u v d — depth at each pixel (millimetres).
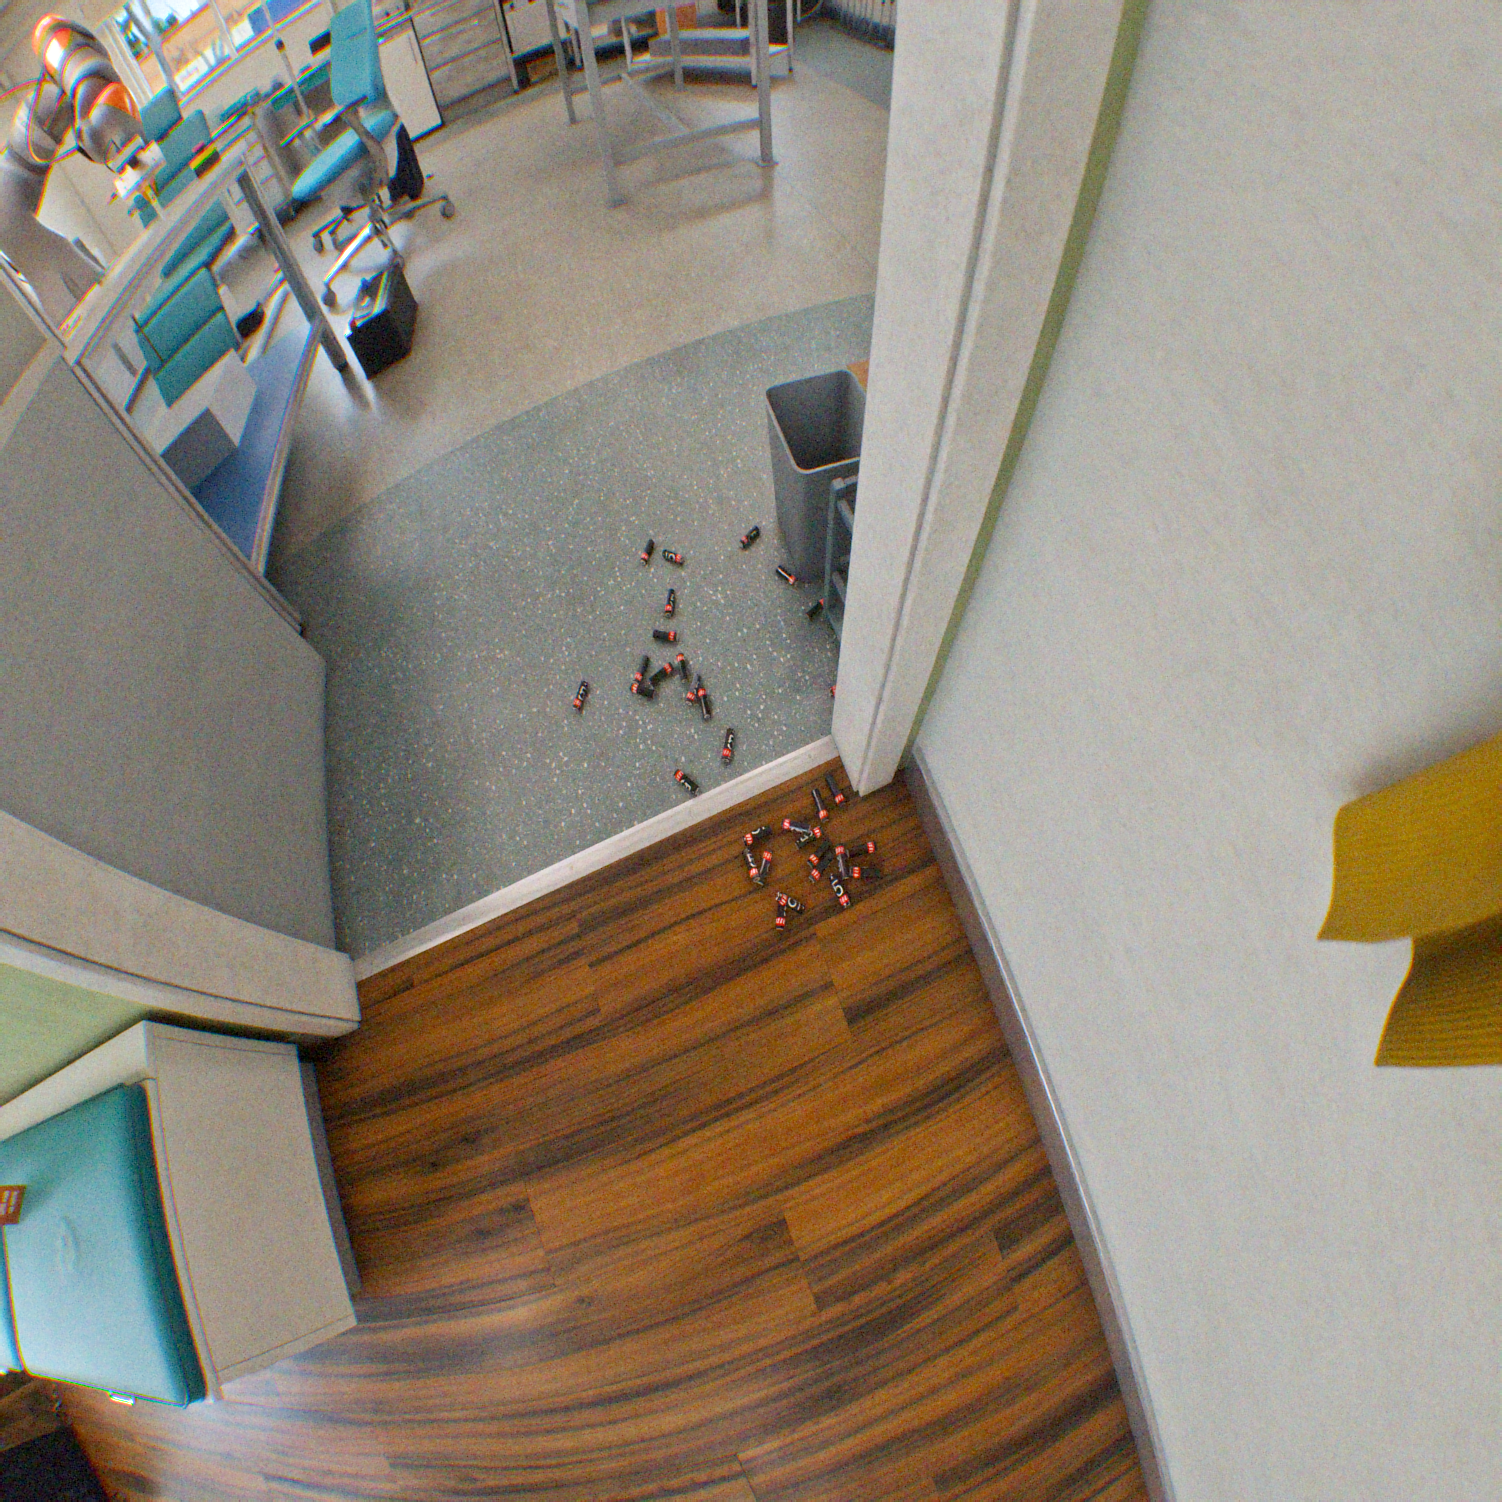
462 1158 798
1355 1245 216
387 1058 848
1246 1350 338
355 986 884
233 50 1383
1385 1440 142
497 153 2159
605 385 1332
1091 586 401
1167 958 424
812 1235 761
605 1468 631
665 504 1184
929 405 368
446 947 909
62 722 360
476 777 1006
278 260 1086
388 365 1475
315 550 1234
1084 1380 646
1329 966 249
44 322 283
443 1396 657
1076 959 585
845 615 719
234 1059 622
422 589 1154
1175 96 157
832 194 1673
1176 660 336
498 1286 732
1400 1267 171
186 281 1222
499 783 1000
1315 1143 266
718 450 1230
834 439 1050
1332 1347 222
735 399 1286
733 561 1128
